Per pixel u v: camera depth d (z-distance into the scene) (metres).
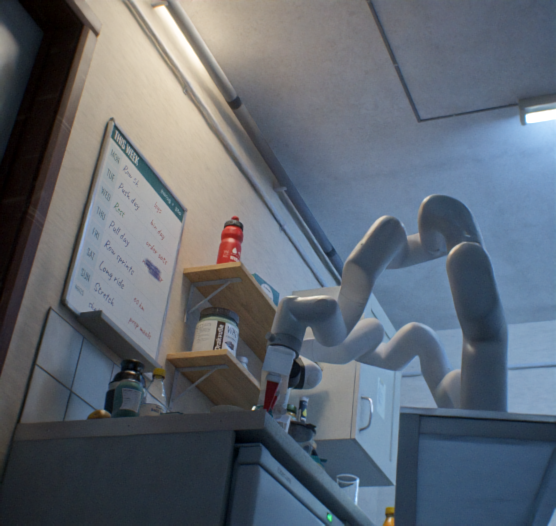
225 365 2.832
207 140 3.286
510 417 1.781
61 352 2.367
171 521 1.905
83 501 2.010
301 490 2.110
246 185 3.549
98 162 2.626
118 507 1.970
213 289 3.072
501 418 1.782
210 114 3.278
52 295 2.373
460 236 2.151
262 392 2.454
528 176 3.764
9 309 2.188
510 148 3.633
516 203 3.922
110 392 2.380
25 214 2.300
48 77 2.546
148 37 2.980
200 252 3.143
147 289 2.780
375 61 3.319
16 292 2.218
